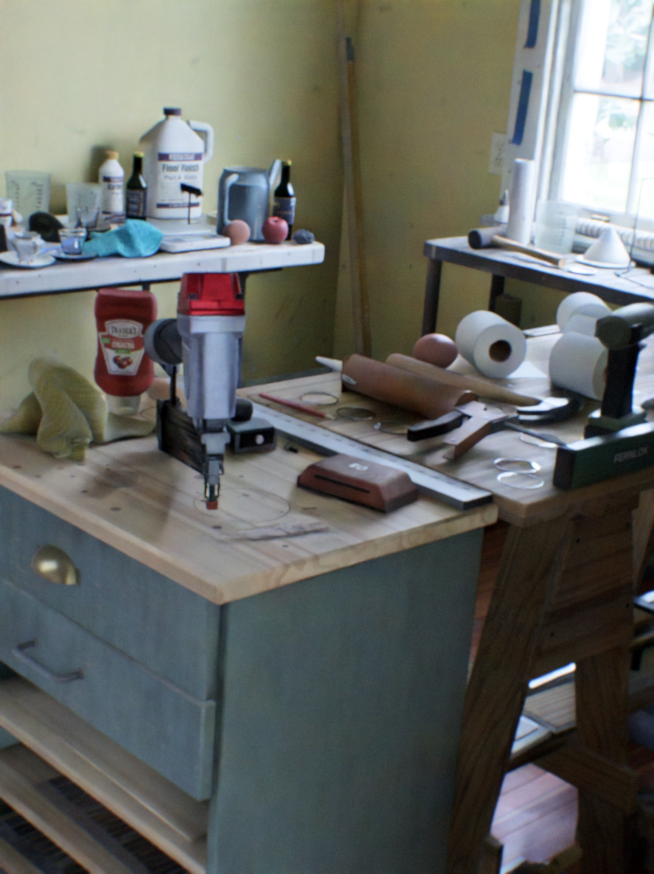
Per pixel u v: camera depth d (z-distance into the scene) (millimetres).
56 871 1947
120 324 1942
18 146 3726
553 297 4008
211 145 3949
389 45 4311
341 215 4570
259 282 4412
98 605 1656
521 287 4086
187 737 1565
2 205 3273
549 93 3910
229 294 1605
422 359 2288
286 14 4203
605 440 1847
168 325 1762
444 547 1725
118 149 3936
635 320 1912
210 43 4048
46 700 1953
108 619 1645
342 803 1725
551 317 4024
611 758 2227
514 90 3969
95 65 3816
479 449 1946
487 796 1999
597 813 2303
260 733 1592
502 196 4059
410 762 1796
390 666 1717
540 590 1957
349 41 4370
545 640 1956
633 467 1899
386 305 4492
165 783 1776
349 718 1691
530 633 1964
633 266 3698
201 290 1595
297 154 4377
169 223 3622
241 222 3568
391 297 4471
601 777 2245
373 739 1733
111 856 1838
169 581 1543
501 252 3763
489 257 3686
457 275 4256
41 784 1955
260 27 4152
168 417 1804
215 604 1505
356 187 4416
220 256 3452
